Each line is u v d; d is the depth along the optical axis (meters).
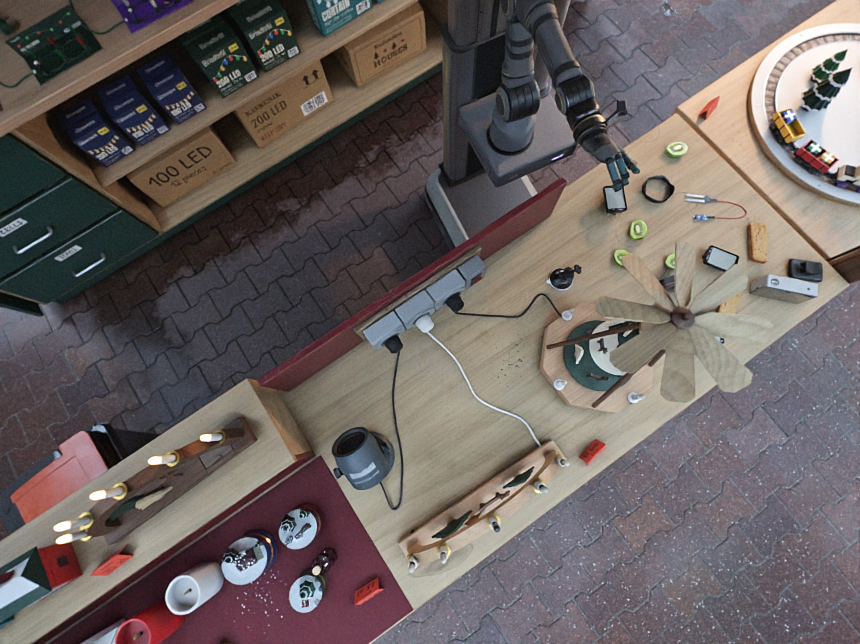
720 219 1.147
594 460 1.025
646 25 2.323
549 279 1.131
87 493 0.919
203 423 0.941
